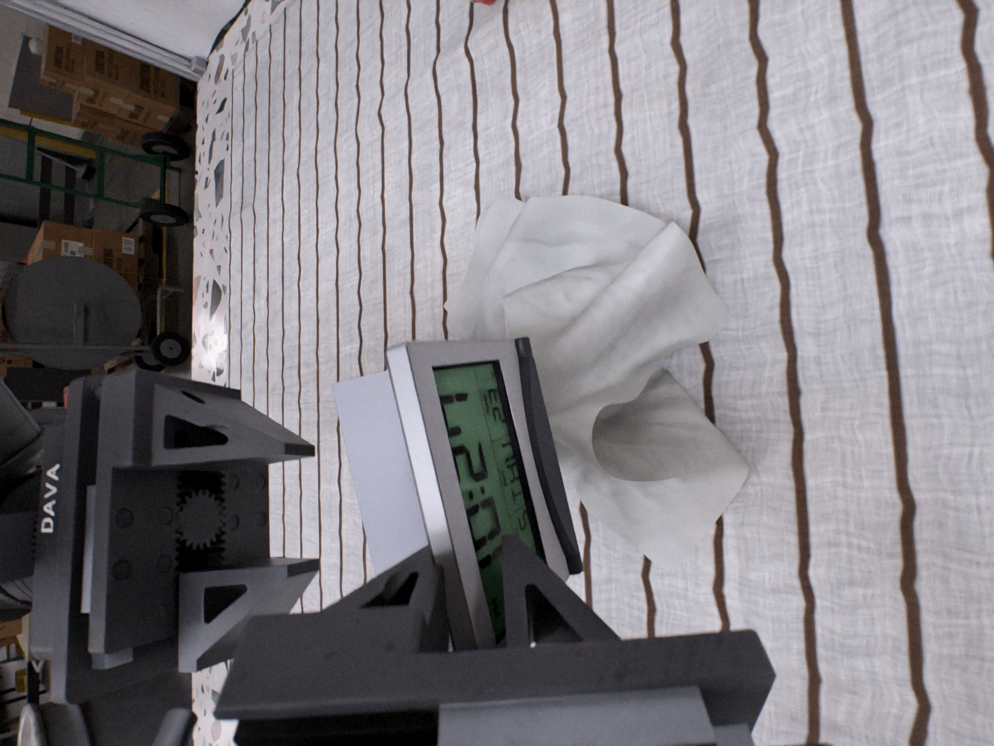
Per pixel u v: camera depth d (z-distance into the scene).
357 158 0.500
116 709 1.195
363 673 0.082
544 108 0.347
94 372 4.859
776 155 0.249
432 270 0.419
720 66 0.269
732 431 0.259
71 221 5.280
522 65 0.362
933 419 0.203
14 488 0.204
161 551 0.176
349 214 0.506
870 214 0.221
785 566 0.241
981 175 0.197
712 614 0.262
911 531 0.208
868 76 0.222
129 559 0.165
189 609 0.176
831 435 0.230
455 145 0.406
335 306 0.517
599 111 0.318
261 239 0.641
